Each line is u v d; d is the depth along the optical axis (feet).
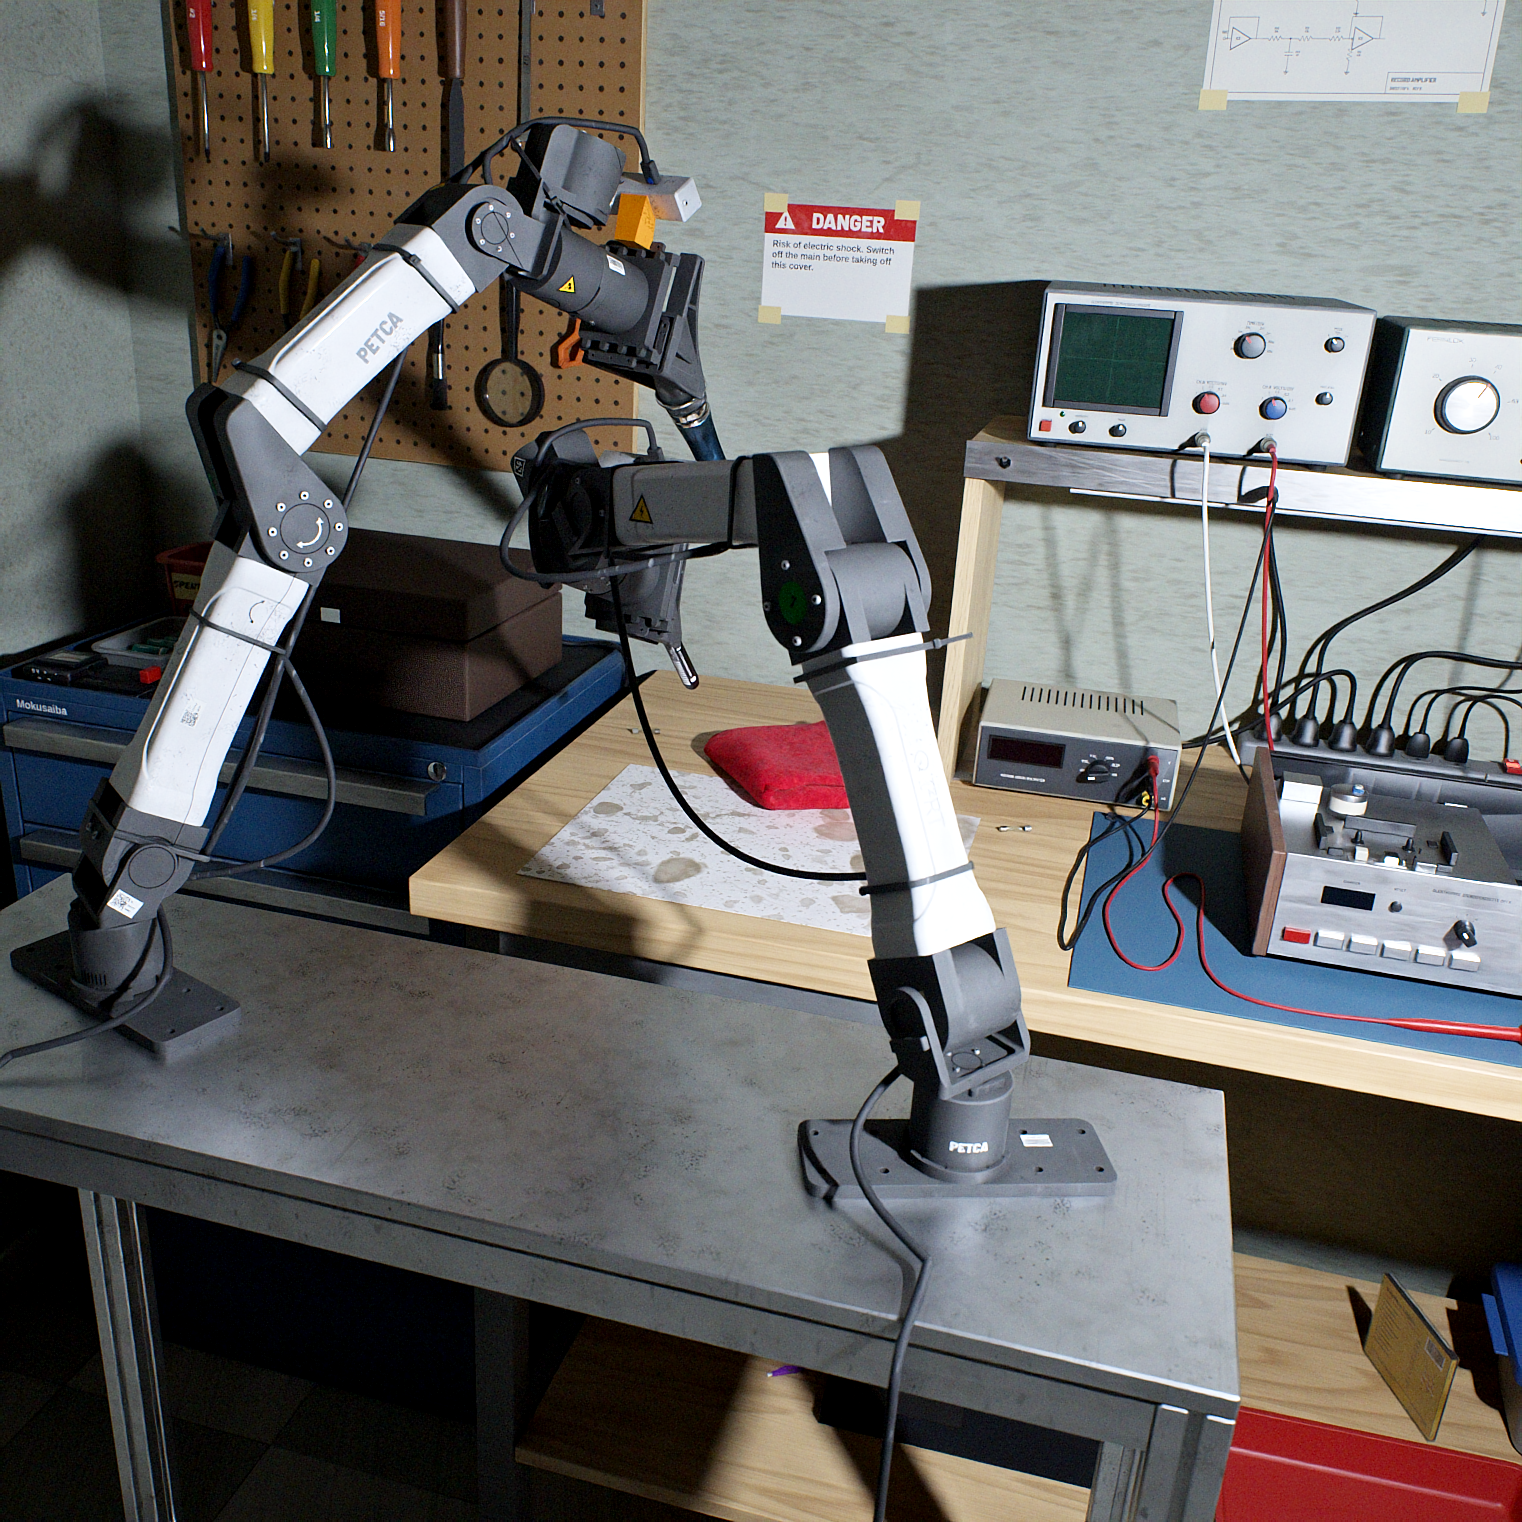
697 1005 3.610
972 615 5.009
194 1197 3.010
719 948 4.007
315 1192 2.903
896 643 2.915
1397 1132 6.107
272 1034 3.382
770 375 5.725
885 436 5.685
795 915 4.109
